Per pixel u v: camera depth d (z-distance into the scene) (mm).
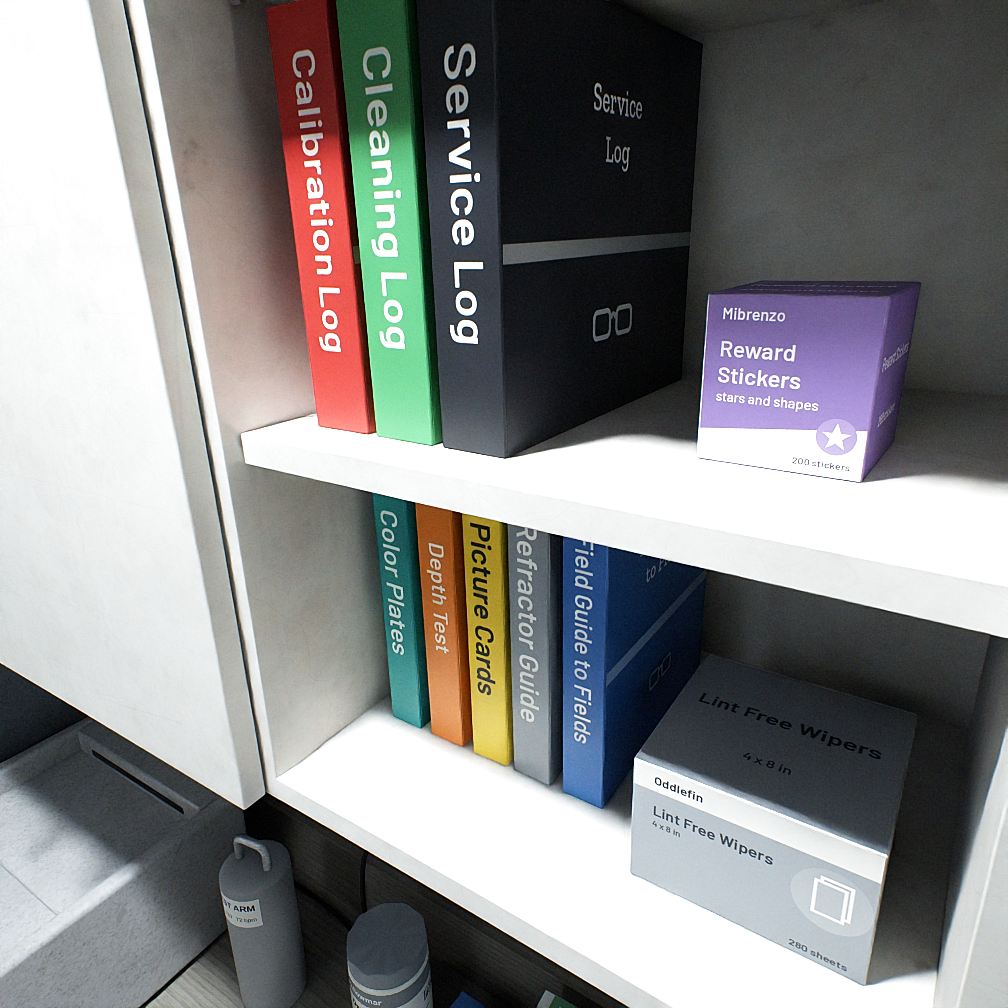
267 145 403
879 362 294
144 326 382
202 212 378
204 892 991
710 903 387
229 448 416
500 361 342
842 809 350
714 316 326
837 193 467
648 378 478
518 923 391
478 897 404
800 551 257
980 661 504
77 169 373
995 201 425
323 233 381
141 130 358
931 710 532
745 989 351
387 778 488
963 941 257
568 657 434
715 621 607
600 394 428
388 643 526
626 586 427
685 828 381
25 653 625
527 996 903
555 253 362
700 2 411
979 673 507
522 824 448
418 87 331
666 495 305
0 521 568
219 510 432
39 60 362
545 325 366
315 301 399
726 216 507
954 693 520
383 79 332
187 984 976
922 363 469
